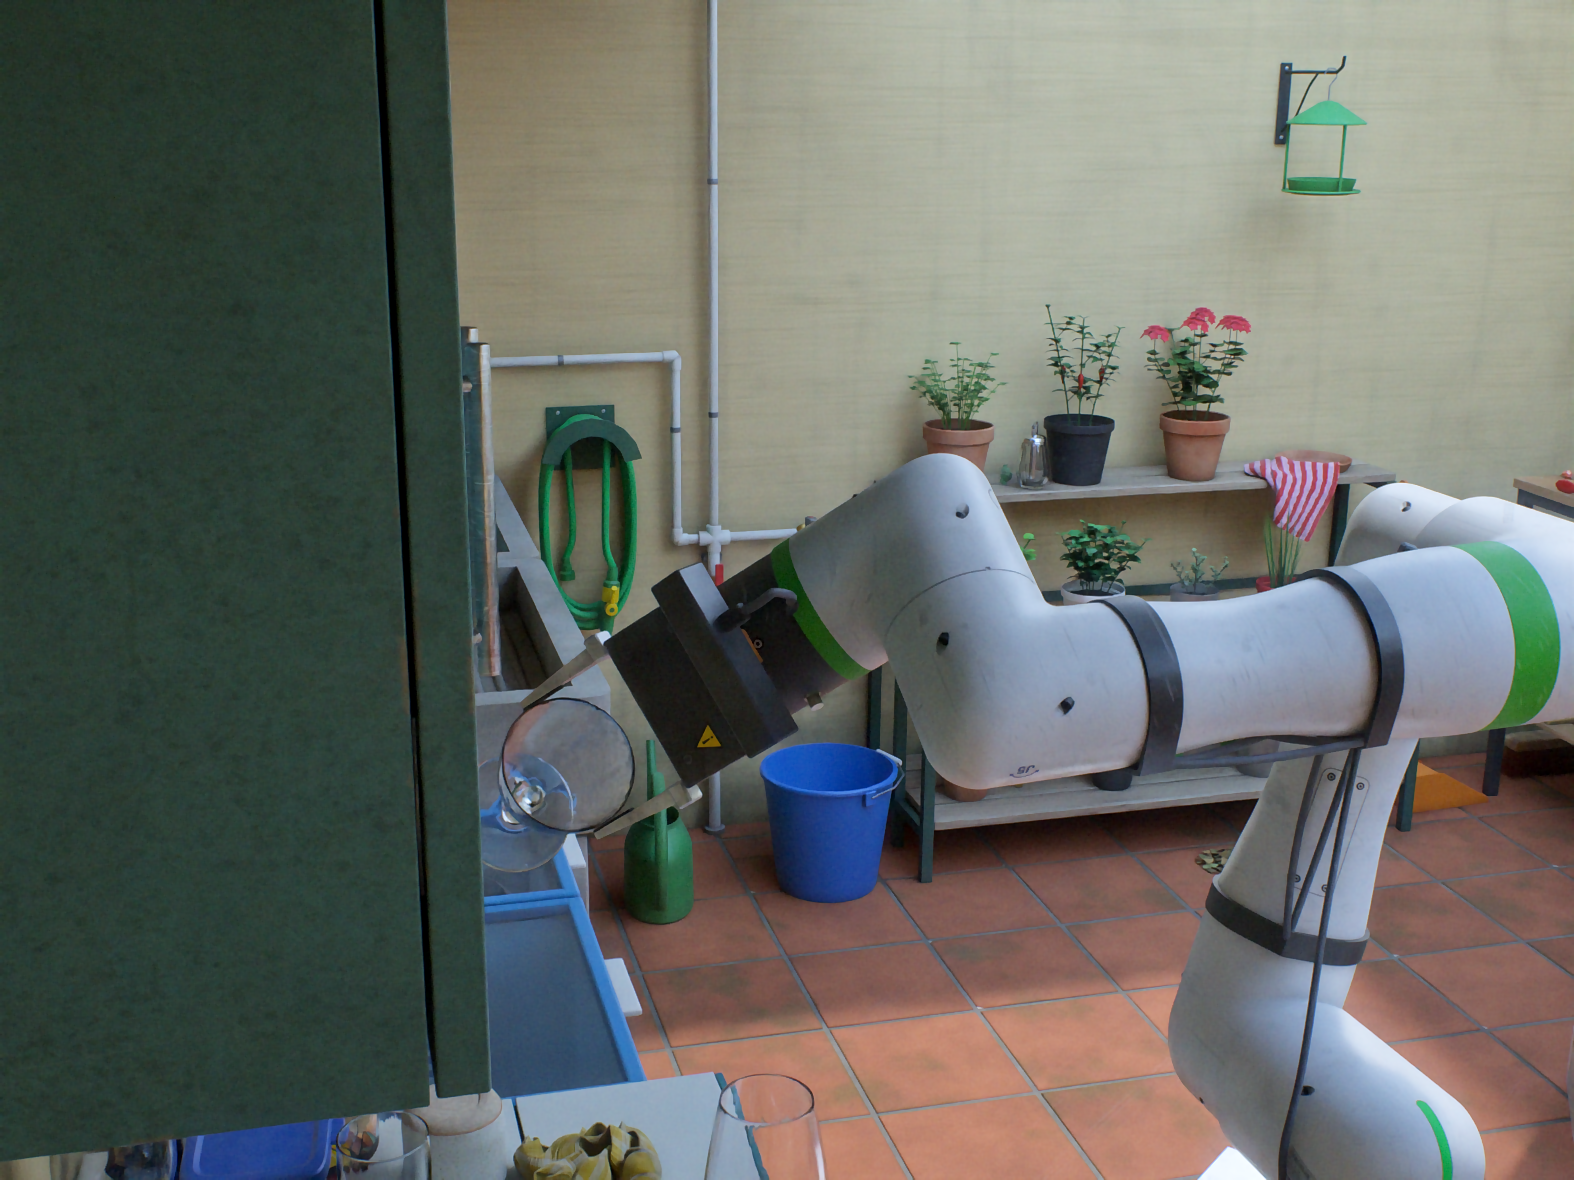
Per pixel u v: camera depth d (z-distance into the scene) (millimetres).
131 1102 567
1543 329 4543
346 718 551
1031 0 3996
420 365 530
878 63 3949
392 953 575
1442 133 4330
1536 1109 3175
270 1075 576
